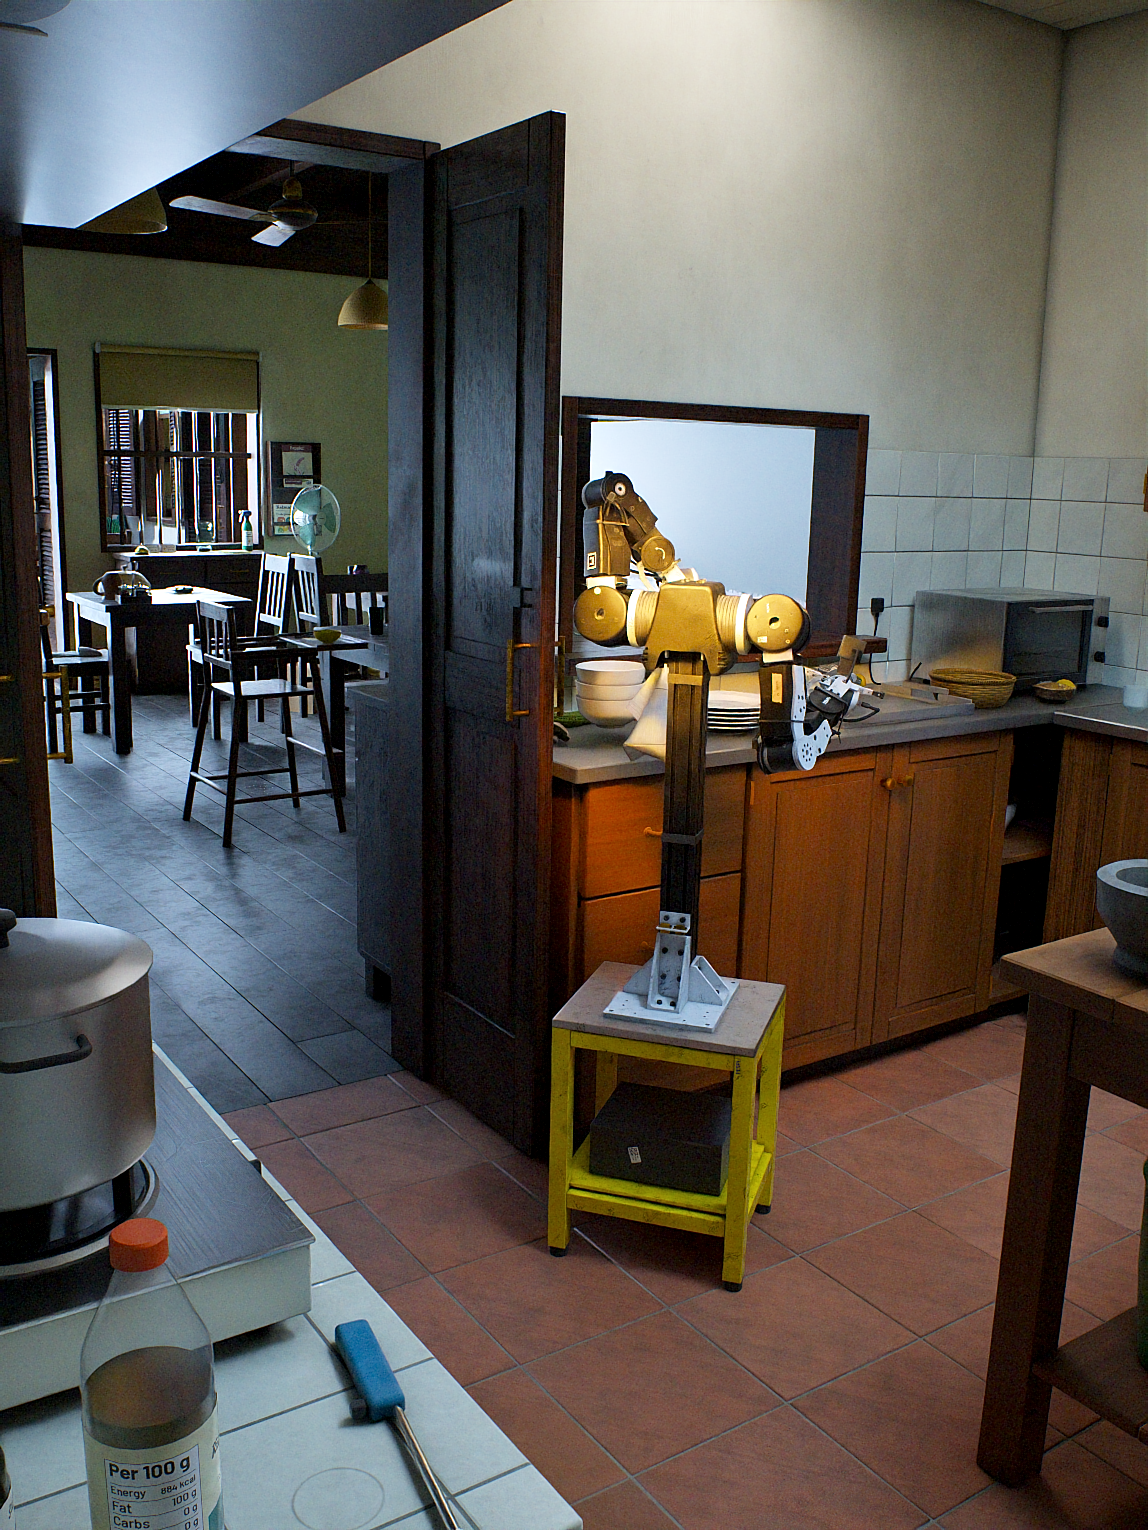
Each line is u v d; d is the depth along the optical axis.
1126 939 1.748
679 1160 2.473
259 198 8.678
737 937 3.032
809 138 3.364
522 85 2.904
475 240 2.698
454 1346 2.255
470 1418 1.057
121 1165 1.114
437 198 2.800
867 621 3.783
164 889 4.644
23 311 2.013
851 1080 3.303
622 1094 2.638
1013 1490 1.943
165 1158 1.255
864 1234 2.623
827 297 3.492
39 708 2.137
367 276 9.162
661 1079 2.955
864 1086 3.272
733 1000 2.533
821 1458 2.007
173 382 8.590
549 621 2.642
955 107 3.619
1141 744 3.262
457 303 2.780
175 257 8.436
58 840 5.206
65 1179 1.071
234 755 5.143
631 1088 2.665
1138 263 3.701
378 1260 2.501
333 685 5.869
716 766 2.874
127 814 5.616
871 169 3.495
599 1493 1.929
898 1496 1.930
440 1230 2.605
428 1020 3.213
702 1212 2.435
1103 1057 1.756
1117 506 3.833
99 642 8.659
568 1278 2.460
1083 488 3.919
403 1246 2.555
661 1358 2.238
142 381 8.481
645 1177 2.501
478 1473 0.997
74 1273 1.069
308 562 7.416
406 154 2.780
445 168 2.761
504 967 2.890
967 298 3.777
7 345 2.009
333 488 9.349
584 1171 2.544
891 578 3.805
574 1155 2.631
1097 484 3.879
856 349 3.581
